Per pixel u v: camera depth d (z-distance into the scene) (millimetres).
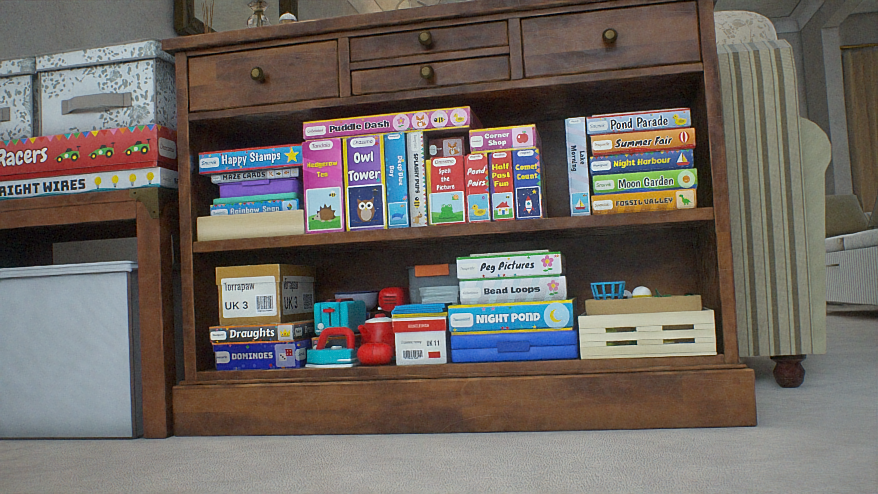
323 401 1476
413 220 1502
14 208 1599
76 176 1591
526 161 1458
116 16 2569
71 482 1163
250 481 1124
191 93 1579
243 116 1564
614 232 1607
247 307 1558
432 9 1470
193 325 1553
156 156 1549
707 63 1390
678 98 1597
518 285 1466
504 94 1497
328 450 1328
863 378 1838
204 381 1534
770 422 1363
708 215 1382
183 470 1218
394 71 1500
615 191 1432
